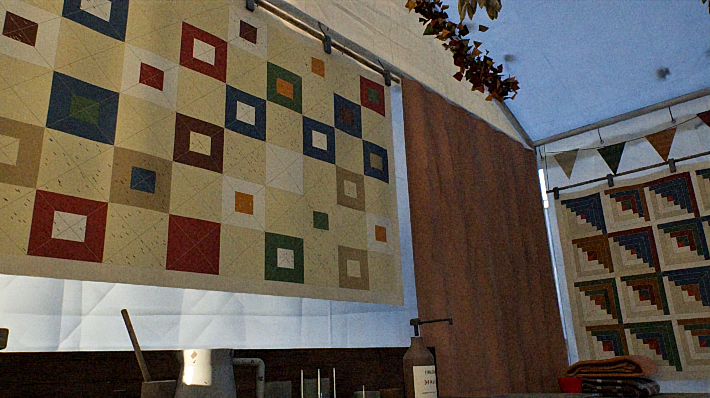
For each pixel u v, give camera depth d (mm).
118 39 1259
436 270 2022
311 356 1396
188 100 1364
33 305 1077
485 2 1972
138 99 1254
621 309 2640
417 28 2567
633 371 2275
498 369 2214
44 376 932
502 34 2654
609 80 2722
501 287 2427
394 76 2309
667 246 2560
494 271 2419
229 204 1385
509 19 2575
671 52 2521
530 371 2441
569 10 2462
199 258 1280
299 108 1669
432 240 2049
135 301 1226
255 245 1418
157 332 1241
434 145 2268
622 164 2846
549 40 2610
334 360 1453
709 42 2441
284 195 1534
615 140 2893
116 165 1180
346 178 1764
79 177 1116
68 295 1123
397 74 2236
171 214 1254
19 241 1004
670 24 2411
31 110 1076
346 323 1718
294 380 1336
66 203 1085
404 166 2180
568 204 2928
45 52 1123
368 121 1923
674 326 2478
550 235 9502
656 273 2569
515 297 2442
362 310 1790
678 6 2339
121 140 1201
